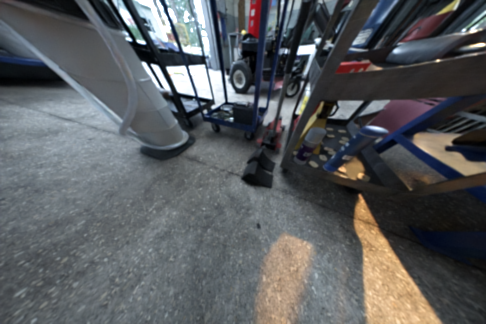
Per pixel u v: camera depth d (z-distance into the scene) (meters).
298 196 0.580
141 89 0.567
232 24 4.407
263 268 0.393
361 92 0.288
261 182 0.602
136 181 0.638
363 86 0.281
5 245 0.484
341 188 0.624
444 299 0.404
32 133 0.919
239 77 1.941
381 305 0.375
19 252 0.467
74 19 0.429
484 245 0.415
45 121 1.035
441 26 0.600
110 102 0.559
